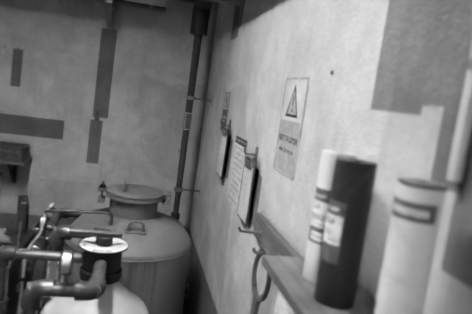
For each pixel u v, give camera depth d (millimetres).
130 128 3212
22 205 3035
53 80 3076
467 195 644
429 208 595
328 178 864
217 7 3212
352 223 764
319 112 1200
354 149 987
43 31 3024
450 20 723
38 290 1362
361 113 975
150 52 3168
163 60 3192
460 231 649
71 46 3068
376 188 882
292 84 1433
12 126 3066
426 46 777
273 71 1664
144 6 3071
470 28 676
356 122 992
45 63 3052
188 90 2940
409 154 789
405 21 849
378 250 850
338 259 772
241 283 1765
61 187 3178
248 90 2013
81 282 1406
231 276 1933
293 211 1304
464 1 696
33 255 1619
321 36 1247
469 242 630
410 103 804
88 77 3115
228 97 2436
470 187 640
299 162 1301
